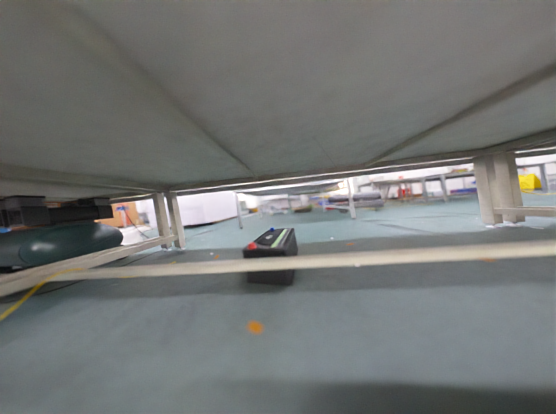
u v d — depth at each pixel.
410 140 0.499
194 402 0.176
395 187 4.877
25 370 0.236
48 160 0.393
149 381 0.203
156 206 0.922
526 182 3.012
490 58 0.210
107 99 0.215
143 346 0.259
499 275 0.360
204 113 0.267
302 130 0.366
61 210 0.640
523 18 0.162
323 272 0.462
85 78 0.181
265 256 0.419
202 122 0.293
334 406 0.161
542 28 0.175
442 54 0.196
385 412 0.153
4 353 0.273
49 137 0.293
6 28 0.130
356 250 0.624
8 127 0.253
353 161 0.733
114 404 0.181
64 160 0.403
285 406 0.165
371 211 2.099
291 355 0.219
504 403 0.151
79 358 0.248
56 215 0.621
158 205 0.921
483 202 0.768
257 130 0.345
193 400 0.178
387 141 0.501
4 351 0.278
